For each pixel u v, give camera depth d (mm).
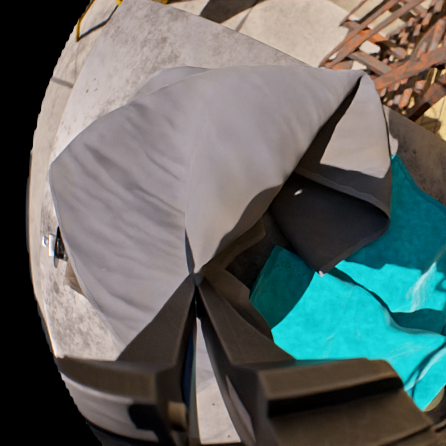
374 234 210
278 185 121
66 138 78
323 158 181
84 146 81
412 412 51
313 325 184
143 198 115
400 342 195
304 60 912
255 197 109
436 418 284
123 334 99
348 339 200
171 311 63
